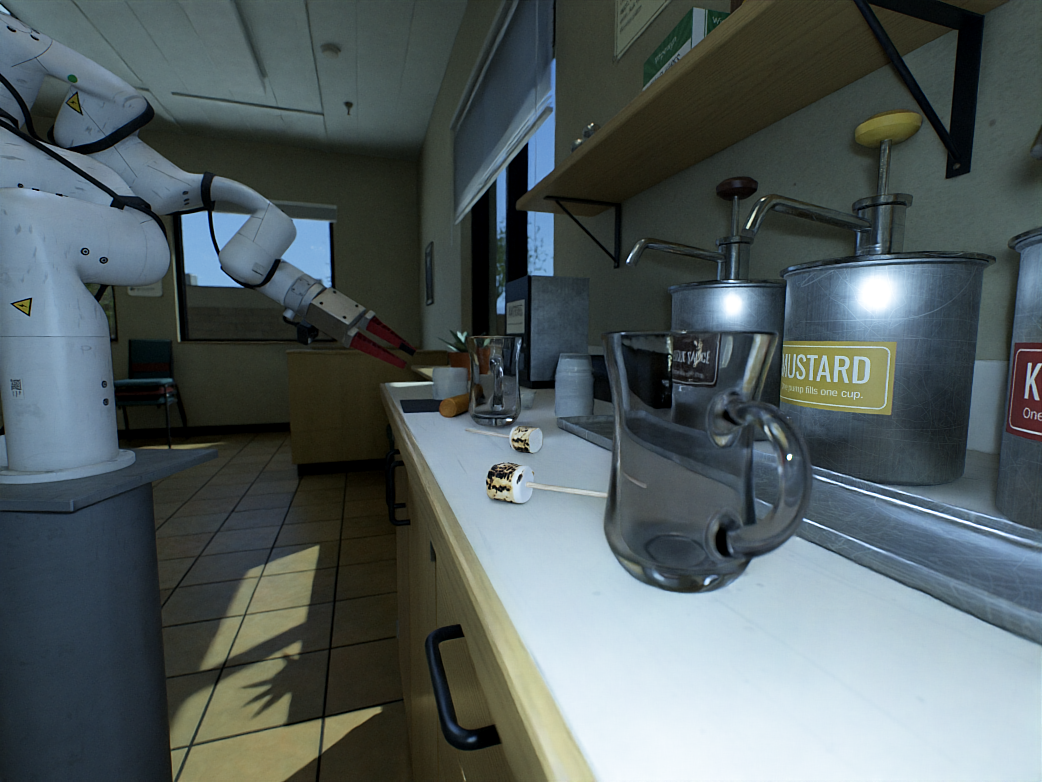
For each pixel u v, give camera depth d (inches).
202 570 85.44
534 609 8.70
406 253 220.90
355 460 148.43
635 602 8.95
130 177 29.43
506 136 83.38
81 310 21.66
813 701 6.53
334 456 144.92
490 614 8.58
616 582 9.68
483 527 12.46
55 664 20.99
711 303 23.09
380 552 93.00
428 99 162.02
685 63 25.83
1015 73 20.43
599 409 33.55
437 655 14.75
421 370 109.56
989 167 21.34
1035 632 7.69
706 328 23.33
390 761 47.14
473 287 131.41
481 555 10.93
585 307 47.55
